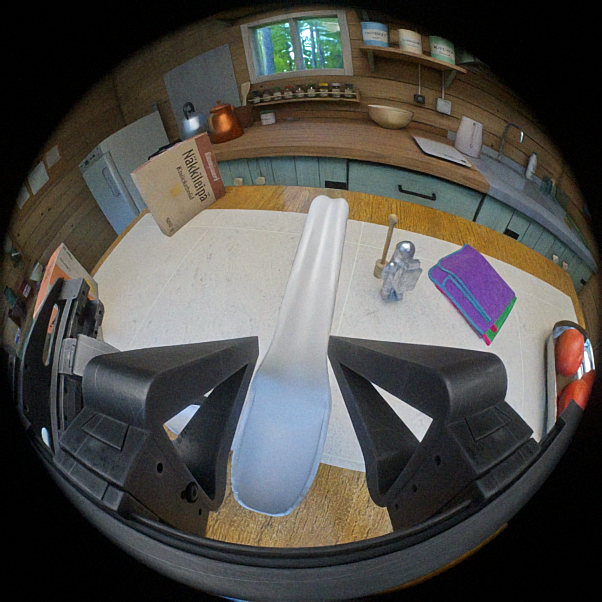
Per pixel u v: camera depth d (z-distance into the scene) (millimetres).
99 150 602
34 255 587
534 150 377
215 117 603
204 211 490
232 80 700
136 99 724
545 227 339
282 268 349
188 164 387
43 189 472
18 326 403
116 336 310
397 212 413
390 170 521
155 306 337
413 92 558
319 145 512
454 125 605
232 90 763
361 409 66
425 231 375
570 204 321
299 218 421
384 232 377
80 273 323
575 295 231
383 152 467
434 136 654
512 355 218
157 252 425
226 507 165
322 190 481
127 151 785
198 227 451
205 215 478
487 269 280
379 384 53
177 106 850
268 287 331
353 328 280
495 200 421
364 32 282
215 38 396
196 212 479
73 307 76
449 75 330
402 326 274
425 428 198
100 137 769
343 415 223
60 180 609
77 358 57
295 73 640
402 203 433
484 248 342
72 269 287
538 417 147
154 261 408
